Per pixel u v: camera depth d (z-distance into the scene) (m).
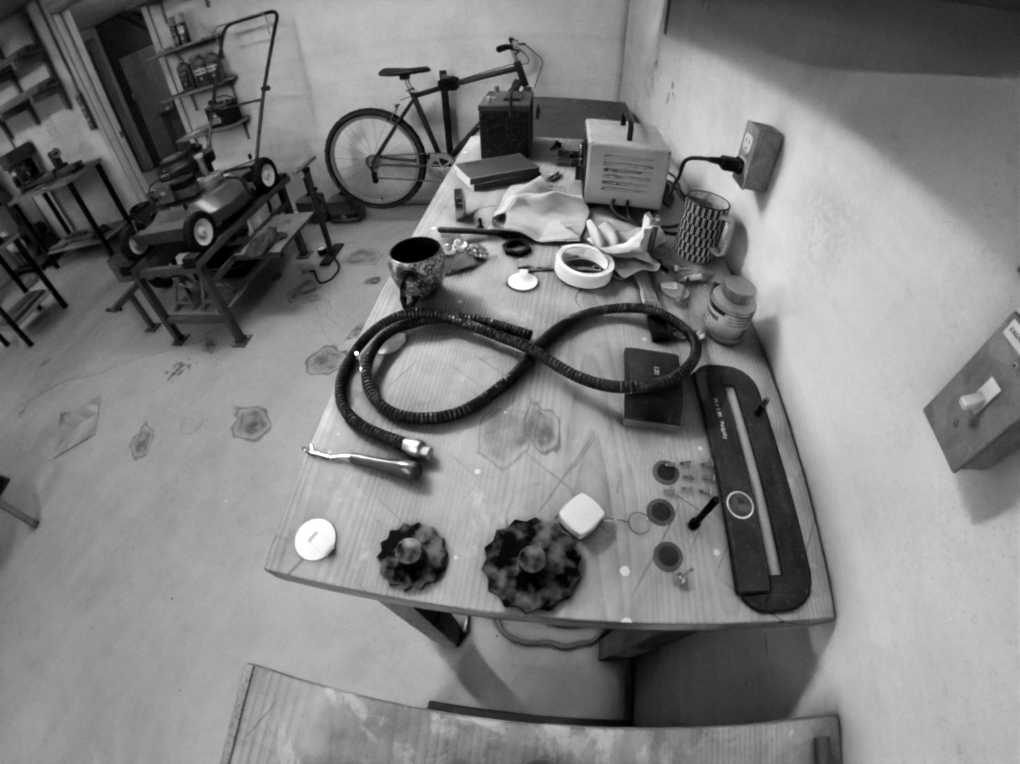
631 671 1.066
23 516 1.222
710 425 0.488
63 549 1.240
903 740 0.213
